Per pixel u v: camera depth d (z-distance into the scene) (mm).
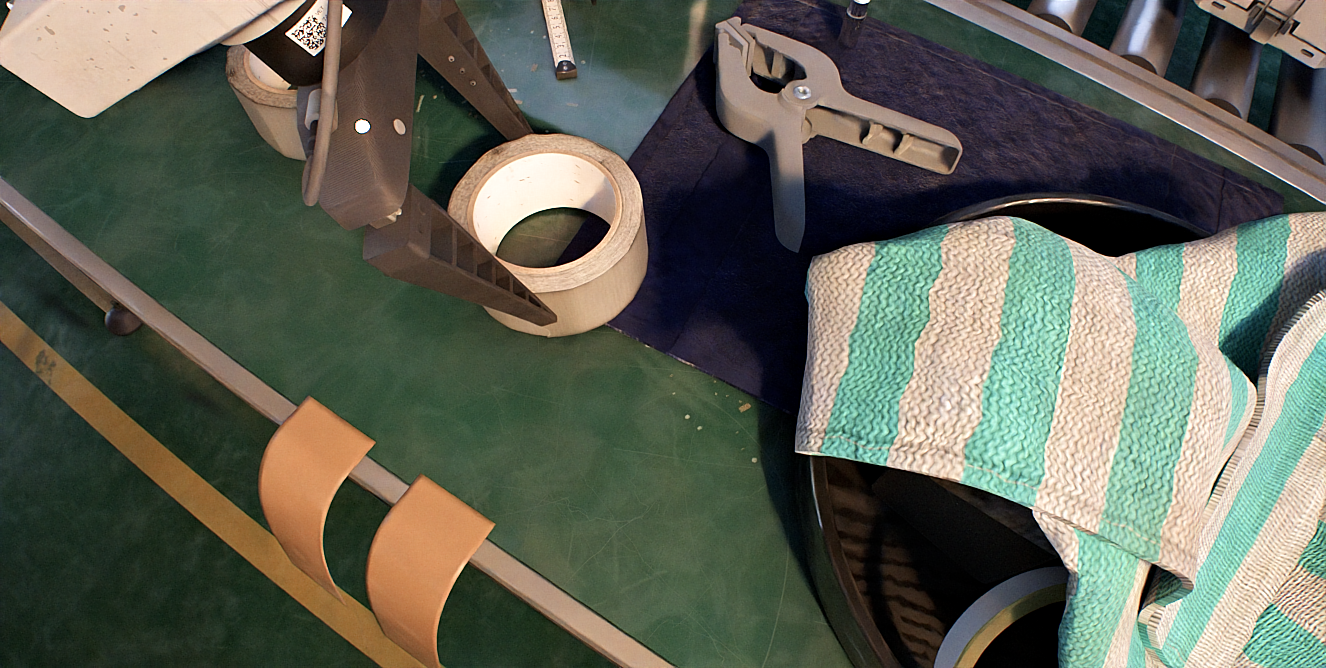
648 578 361
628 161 470
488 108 396
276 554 1088
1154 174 486
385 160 264
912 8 553
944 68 520
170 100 486
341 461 380
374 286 427
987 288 258
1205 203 478
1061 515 225
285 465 382
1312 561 290
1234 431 269
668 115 489
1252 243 330
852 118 474
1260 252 327
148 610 1040
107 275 424
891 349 255
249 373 400
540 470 383
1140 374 245
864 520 363
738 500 380
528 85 501
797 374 408
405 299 424
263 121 439
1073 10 582
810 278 281
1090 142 496
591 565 363
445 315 421
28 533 1077
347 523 1115
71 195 449
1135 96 525
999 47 539
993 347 246
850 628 326
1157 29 577
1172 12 592
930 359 247
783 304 428
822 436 256
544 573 360
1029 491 226
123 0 184
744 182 466
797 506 372
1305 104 555
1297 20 507
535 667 1038
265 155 467
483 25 525
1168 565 223
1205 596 287
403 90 286
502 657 1041
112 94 211
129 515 1101
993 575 336
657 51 520
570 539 368
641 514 375
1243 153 506
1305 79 571
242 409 1188
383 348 410
